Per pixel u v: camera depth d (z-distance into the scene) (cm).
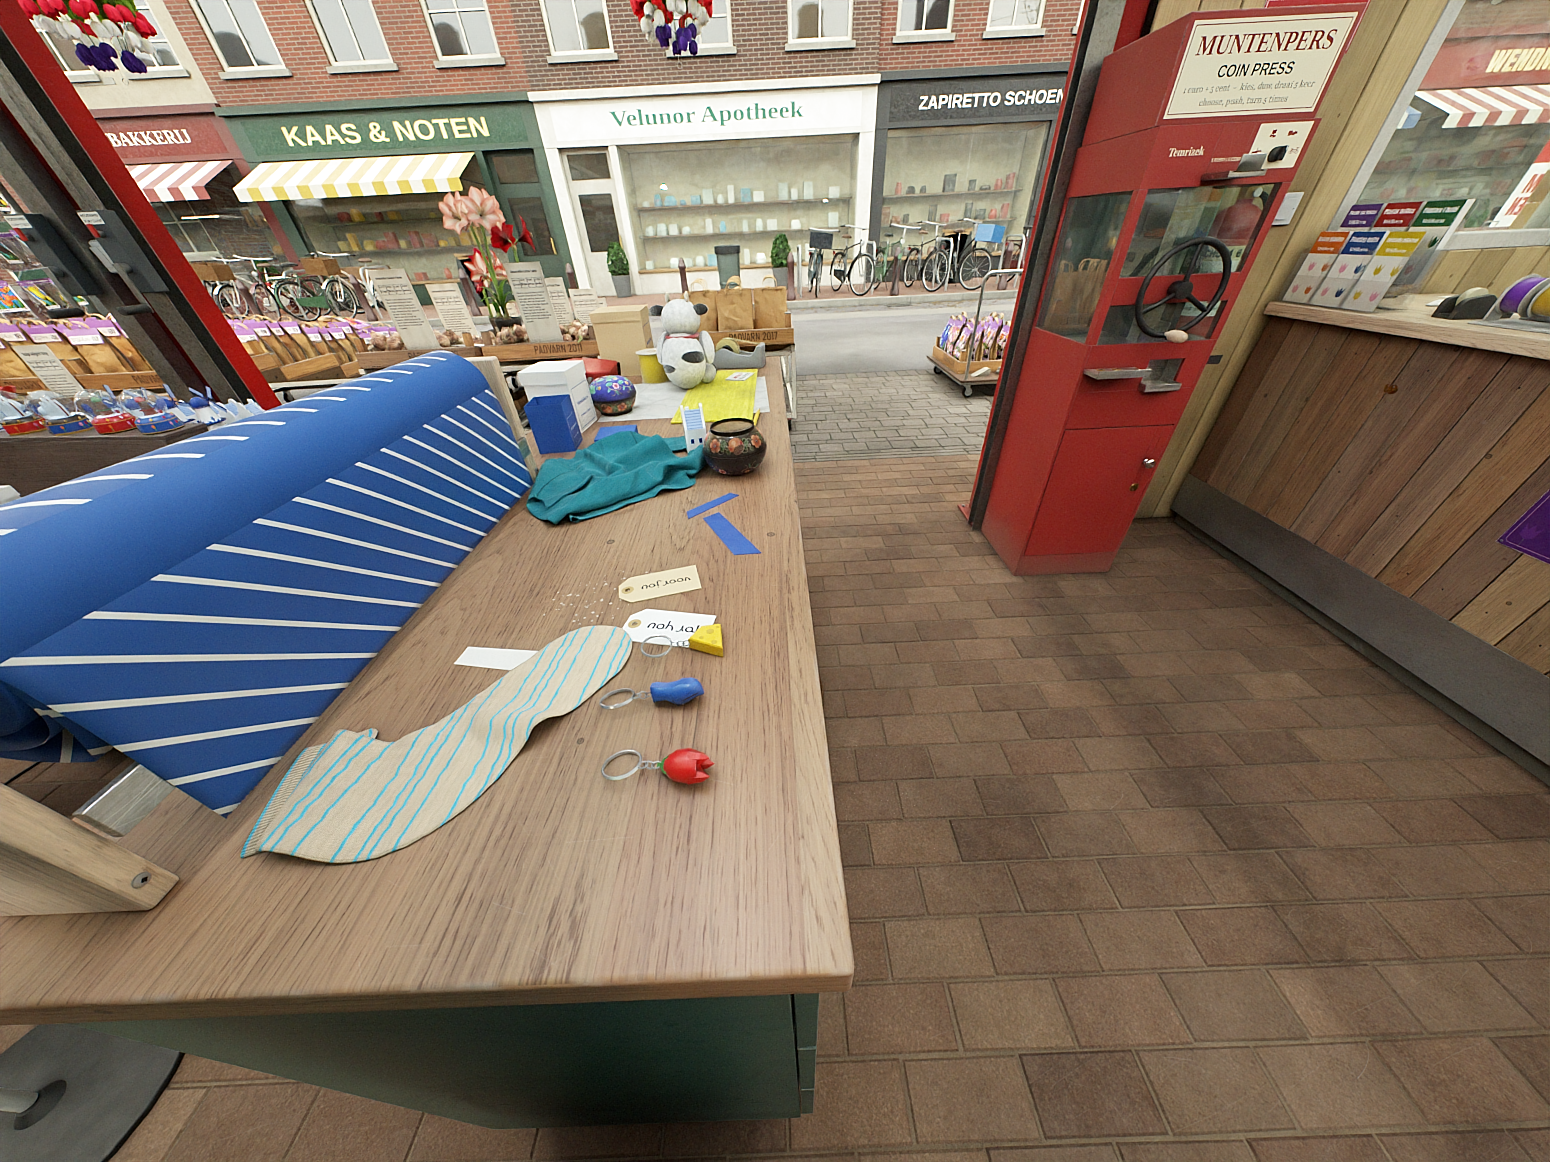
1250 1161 73.5
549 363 90.3
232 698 30.5
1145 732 135.1
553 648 42.6
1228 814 115.8
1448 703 135.5
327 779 31.9
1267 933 96.5
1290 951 94.0
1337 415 156.7
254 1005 24.2
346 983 23.9
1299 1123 76.4
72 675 23.9
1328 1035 84.4
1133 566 199.0
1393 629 144.6
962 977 93.0
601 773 32.7
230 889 27.7
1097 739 133.9
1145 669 153.7
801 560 52.9
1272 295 174.0
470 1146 77.9
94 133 151.3
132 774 25.8
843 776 127.9
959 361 398.8
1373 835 110.6
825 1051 85.2
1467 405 127.3
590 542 57.9
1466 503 128.3
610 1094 54.6
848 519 241.0
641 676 39.8
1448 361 130.5
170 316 167.0
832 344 609.8
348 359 387.5
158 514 28.5
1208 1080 80.5
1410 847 108.2
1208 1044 84.2
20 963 25.1
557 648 42.6
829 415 377.8
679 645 41.8
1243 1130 76.1
